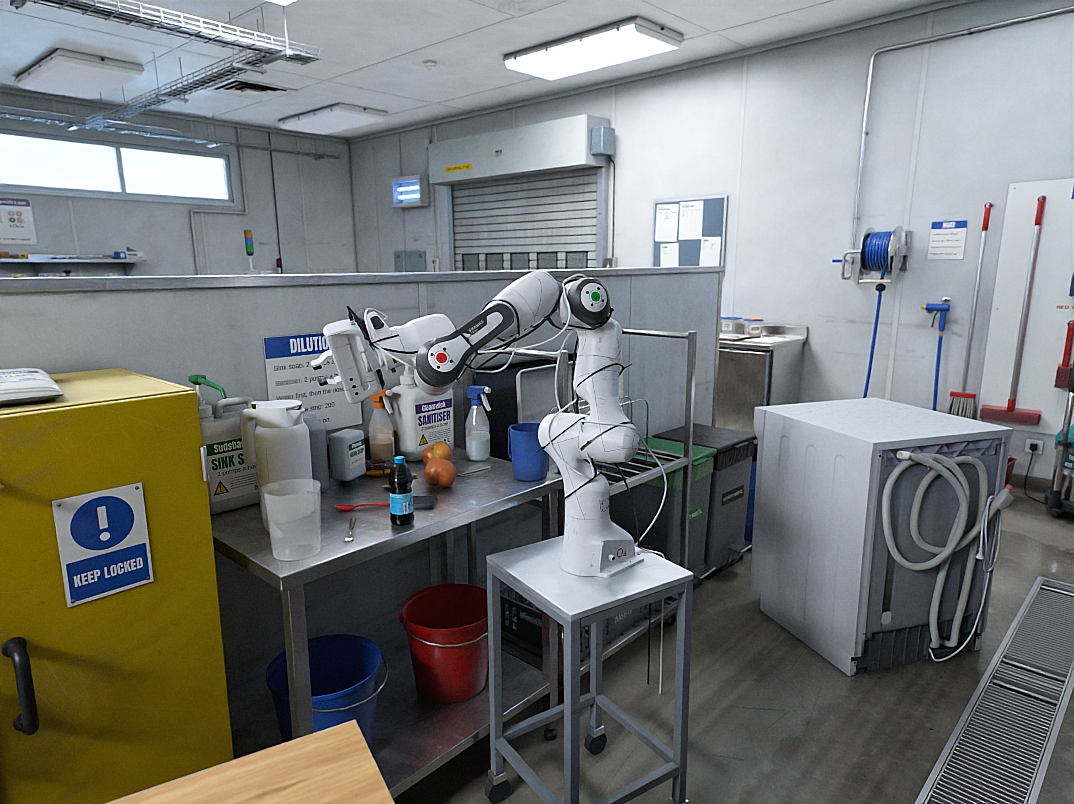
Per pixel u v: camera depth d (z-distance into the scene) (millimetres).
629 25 4532
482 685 2130
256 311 1934
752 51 5212
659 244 6000
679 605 1739
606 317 1655
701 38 4969
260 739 1937
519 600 2912
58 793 1305
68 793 1317
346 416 2183
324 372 2106
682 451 3083
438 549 2549
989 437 2505
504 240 7212
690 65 5558
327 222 8824
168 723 1430
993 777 2070
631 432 1630
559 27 4692
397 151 8263
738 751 2163
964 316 4575
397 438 2240
